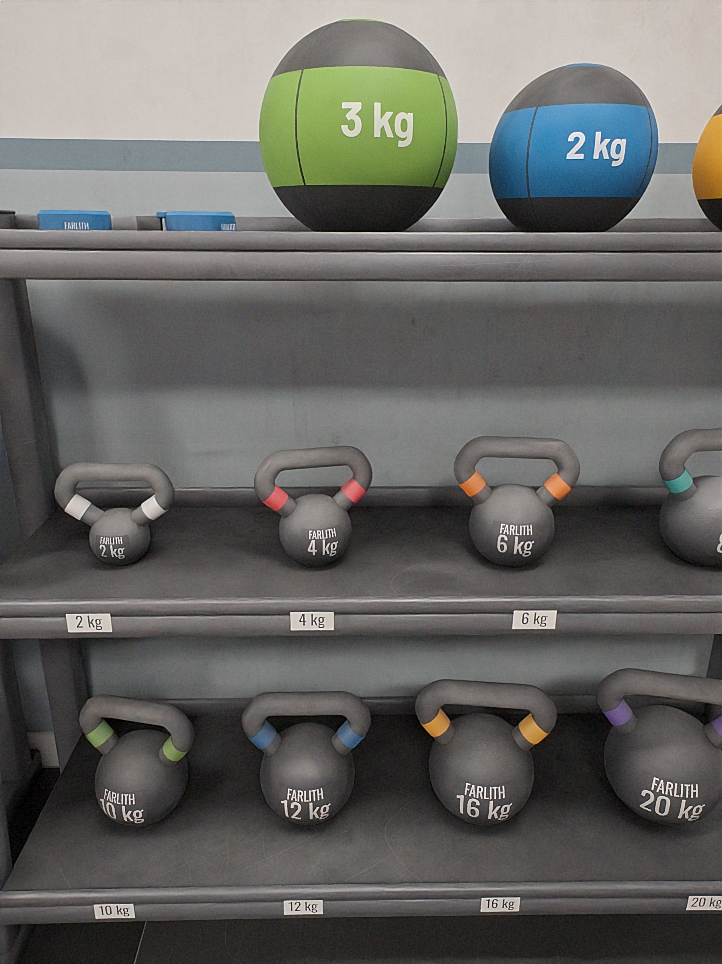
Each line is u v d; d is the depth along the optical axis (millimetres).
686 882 939
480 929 1058
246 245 723
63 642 1177
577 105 752
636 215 1061
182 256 726
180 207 1044
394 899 929
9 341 1007
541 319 1110
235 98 997
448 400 1151
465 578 905
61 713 1225
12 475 1075
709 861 987
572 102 754
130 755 1007
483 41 980
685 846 1010
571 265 737
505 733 1024
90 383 1130
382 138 731
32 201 1037
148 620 825
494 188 848
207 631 832
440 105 756
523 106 786
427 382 1140
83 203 1039
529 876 961
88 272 729
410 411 1156
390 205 782
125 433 1159
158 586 882
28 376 1030
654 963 1013
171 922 1067
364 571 922
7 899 914
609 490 1134
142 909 925
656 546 998
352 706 1000
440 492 1129
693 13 974
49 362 1117
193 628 830
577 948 1032
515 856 991
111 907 922
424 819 1050
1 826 949
